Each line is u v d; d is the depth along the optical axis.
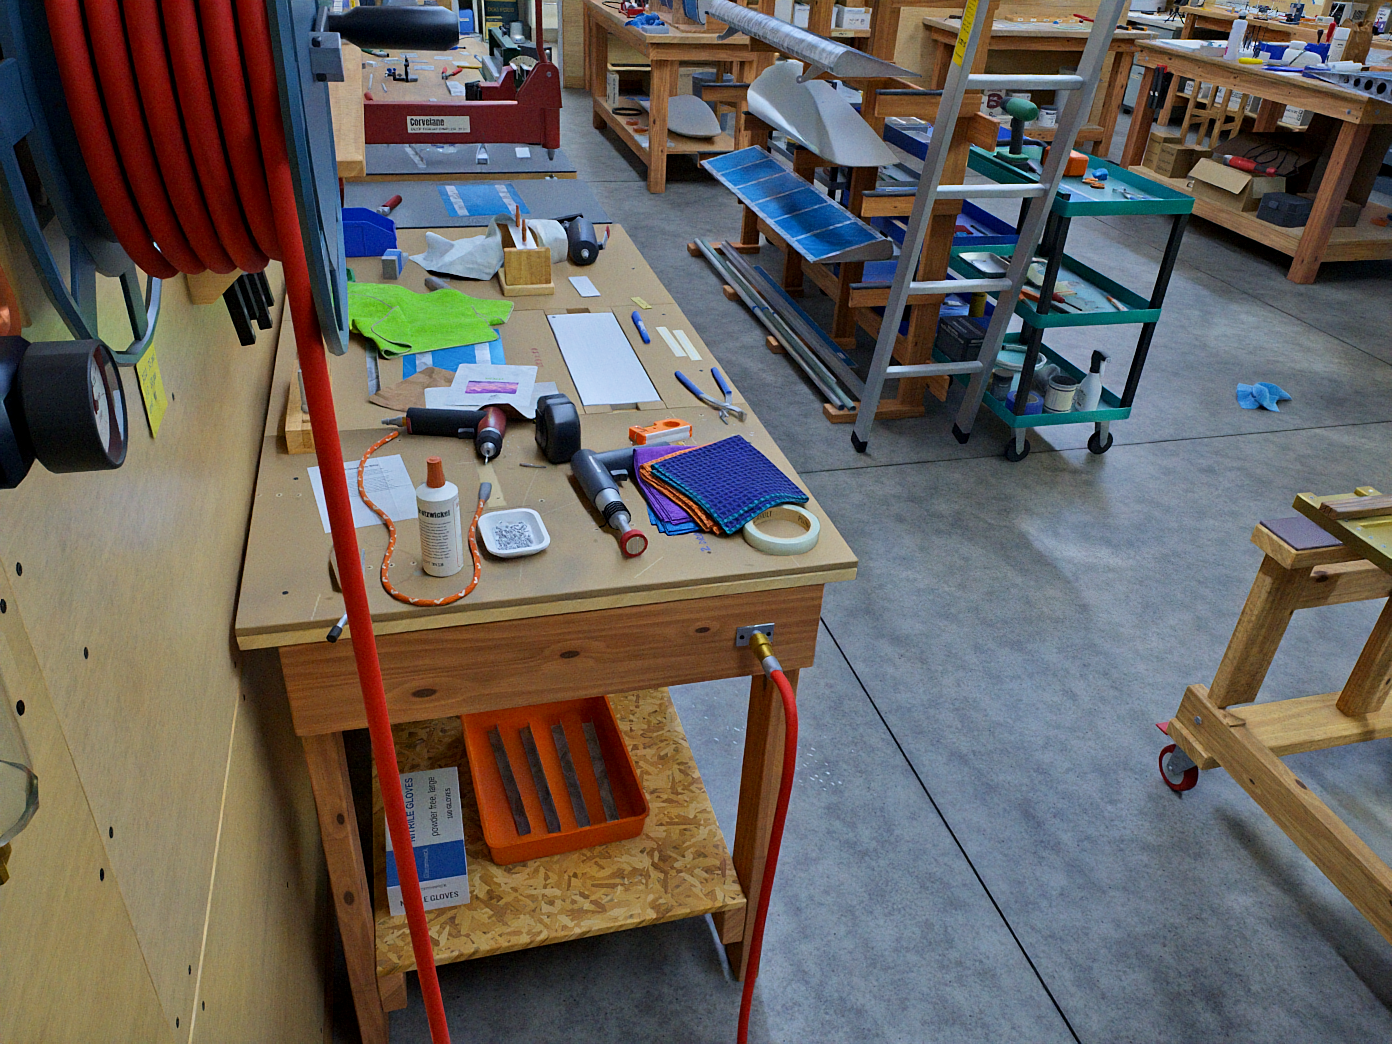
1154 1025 1.798
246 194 0.572
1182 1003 1.837
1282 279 5.417
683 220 5.781
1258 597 1.974
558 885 1.714
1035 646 2.683
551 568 1.283
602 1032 1.737
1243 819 2.212
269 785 1.342
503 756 1.948
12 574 0.581
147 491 0.889
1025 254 3.141
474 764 1.925
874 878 2.033
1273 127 6.621
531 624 1.256
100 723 0.706
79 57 0.510
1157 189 3.269
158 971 0.782
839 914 1.959
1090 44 2.764
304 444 1.487
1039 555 3.051
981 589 2.888
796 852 2.078
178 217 0.577
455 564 1.253
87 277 0.579
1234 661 2.049
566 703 2.058
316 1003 1.563
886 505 3.251
